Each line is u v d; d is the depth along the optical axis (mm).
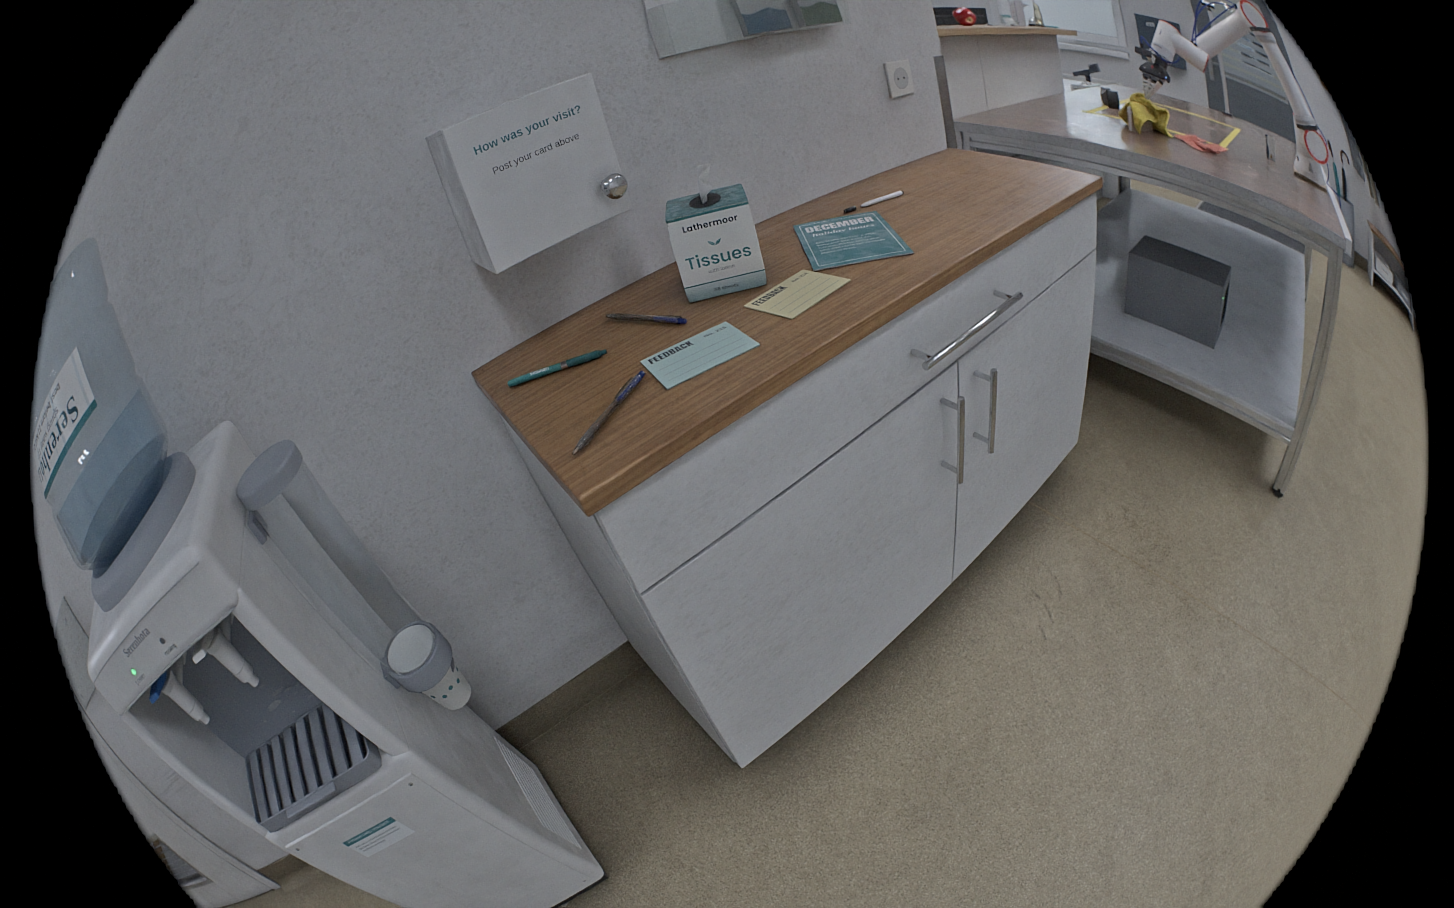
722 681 849
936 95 1181
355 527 817
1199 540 1167
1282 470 1104
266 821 436
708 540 708
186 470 426
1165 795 763
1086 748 916
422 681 651
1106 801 814
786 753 1100
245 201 531
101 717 453
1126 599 1133
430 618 961
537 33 678
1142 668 995
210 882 670
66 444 232
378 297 718
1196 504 1248
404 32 563
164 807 583
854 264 824
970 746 1008
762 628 851
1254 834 562
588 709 1272
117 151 300
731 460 678
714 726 911
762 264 806
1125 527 1279
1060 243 974
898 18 1023
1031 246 908
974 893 773
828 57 977
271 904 804
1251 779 672
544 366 796
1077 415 1352
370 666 623
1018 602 1225
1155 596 1108
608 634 1241
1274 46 635
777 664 920
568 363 765
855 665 1097
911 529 1002
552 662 1177
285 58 468
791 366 659
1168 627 1038
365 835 542
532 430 676
